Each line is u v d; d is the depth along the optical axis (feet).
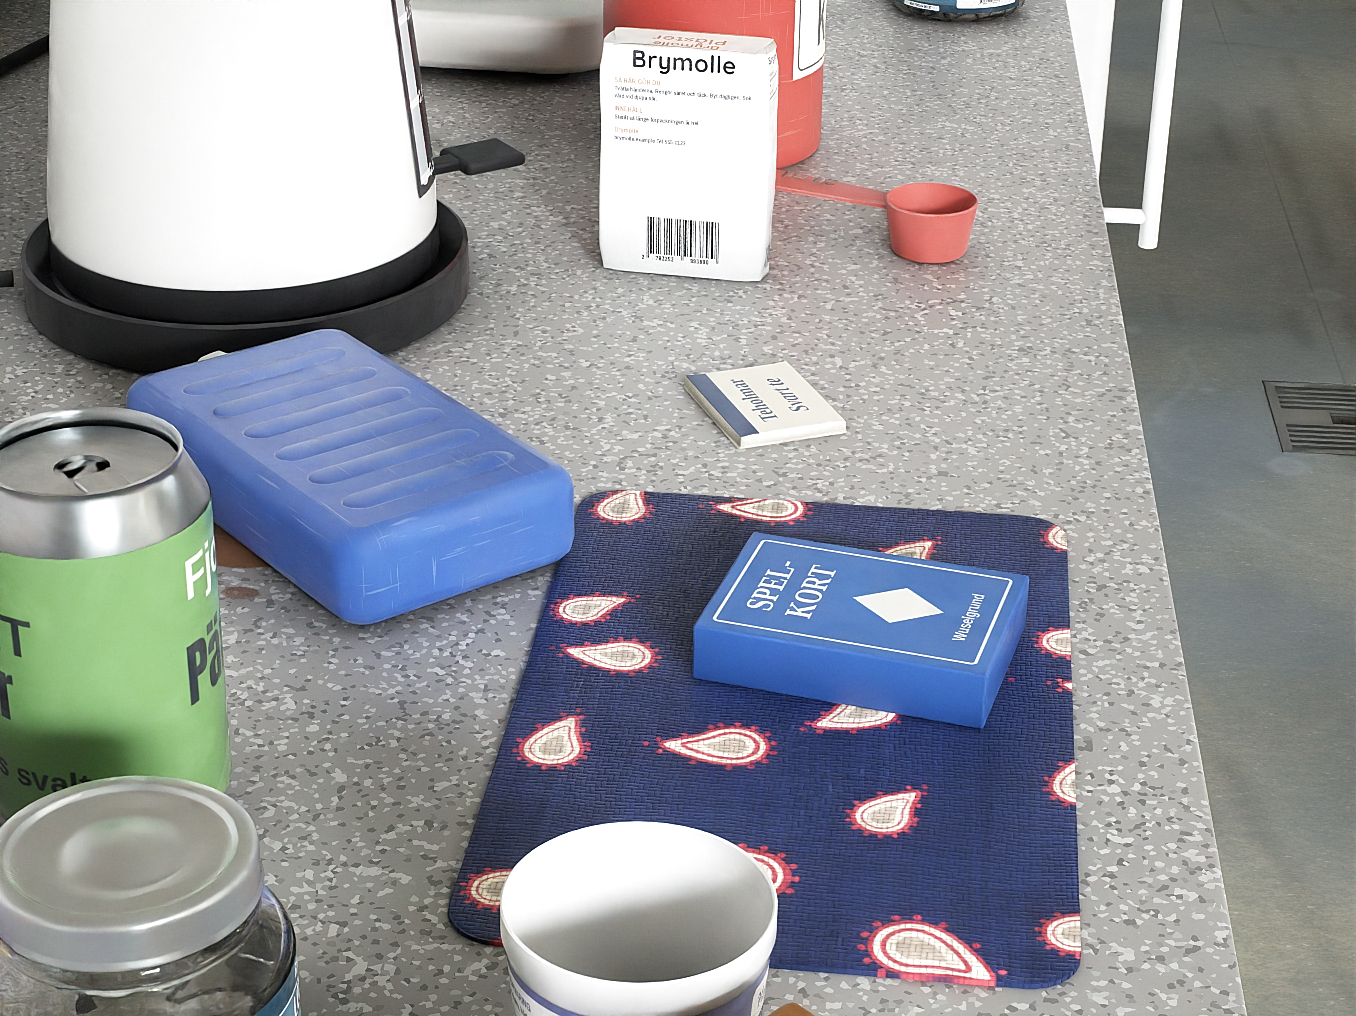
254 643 2.755
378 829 2.456
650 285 3.632
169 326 3.303
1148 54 14.410
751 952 1.935
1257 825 7.794
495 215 3.860
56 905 1.945
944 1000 2.240
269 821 2.465
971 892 2.371
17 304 3.544
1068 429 3.241
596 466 3.134
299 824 2.461
